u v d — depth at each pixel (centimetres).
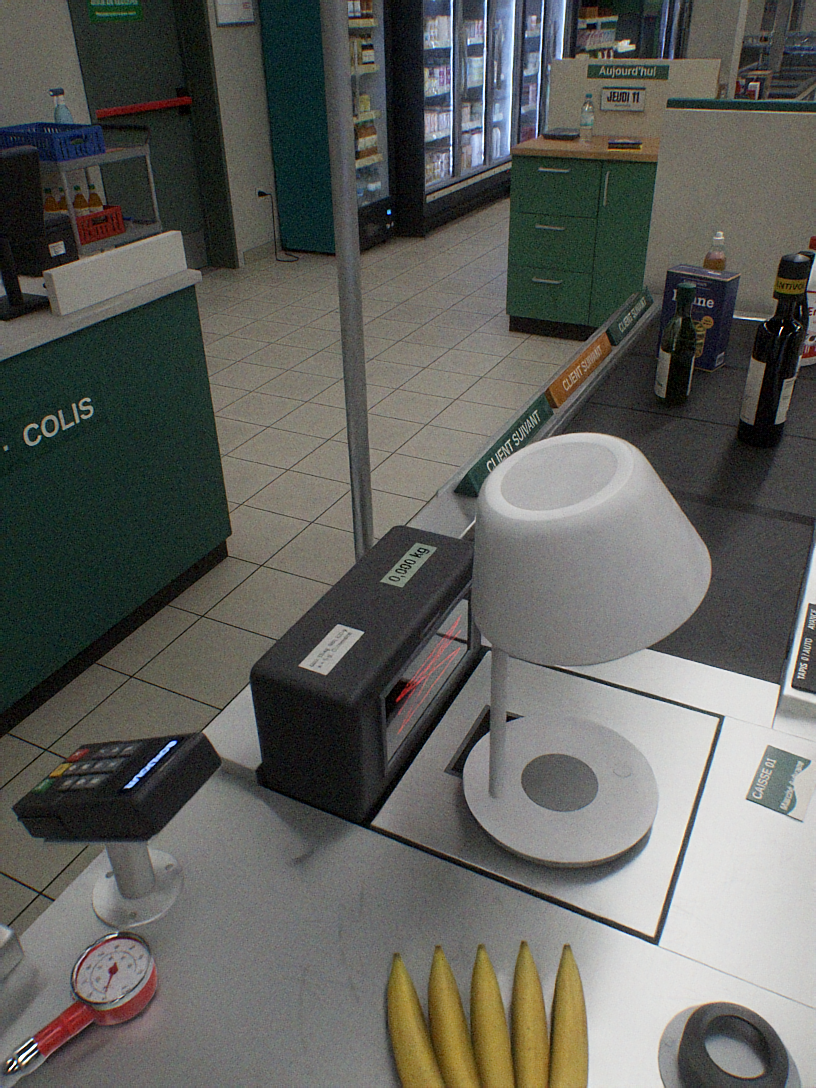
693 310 178.3
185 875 79.1
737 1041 63.9
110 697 228.0
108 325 212.8
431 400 392.5
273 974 70.9
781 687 96.5
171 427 241.6
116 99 496.5
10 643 207.8
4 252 199.3
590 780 85.4
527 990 65.7
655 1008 67.9
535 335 465.1
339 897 76.8
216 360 441.6
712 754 93.4
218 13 524.3
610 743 89.6
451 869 79.1
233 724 92.7
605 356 183.9
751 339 198.1
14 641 208.8
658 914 74.8
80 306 206.4
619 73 428.6
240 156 571.6
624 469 64.6
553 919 74.6
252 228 599.2
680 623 65.4
